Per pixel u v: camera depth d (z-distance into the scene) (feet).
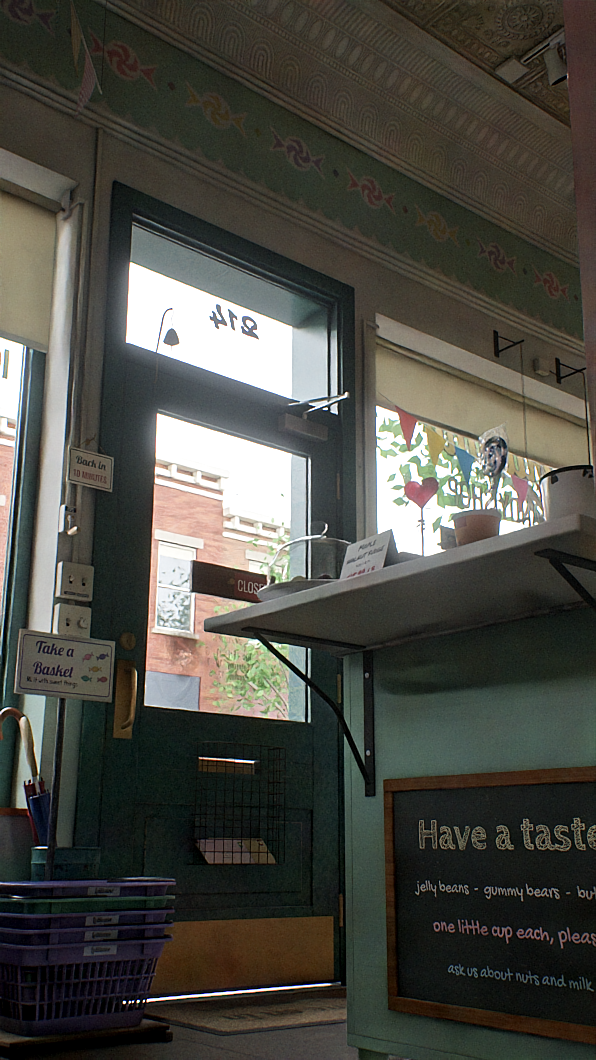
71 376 11.982
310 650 13.342
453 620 5.299
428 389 16.414
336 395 13.548
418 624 5.398
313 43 15.235
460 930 5.131
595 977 4.533
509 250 17.994
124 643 11.639
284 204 14.672
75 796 10.927
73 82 12.906
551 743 4.937
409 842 5.486
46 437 12.119
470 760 5.294
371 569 4.848
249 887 12.043
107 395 12.160
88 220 12.603
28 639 9.790
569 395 18.272
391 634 5.648
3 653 11.474
